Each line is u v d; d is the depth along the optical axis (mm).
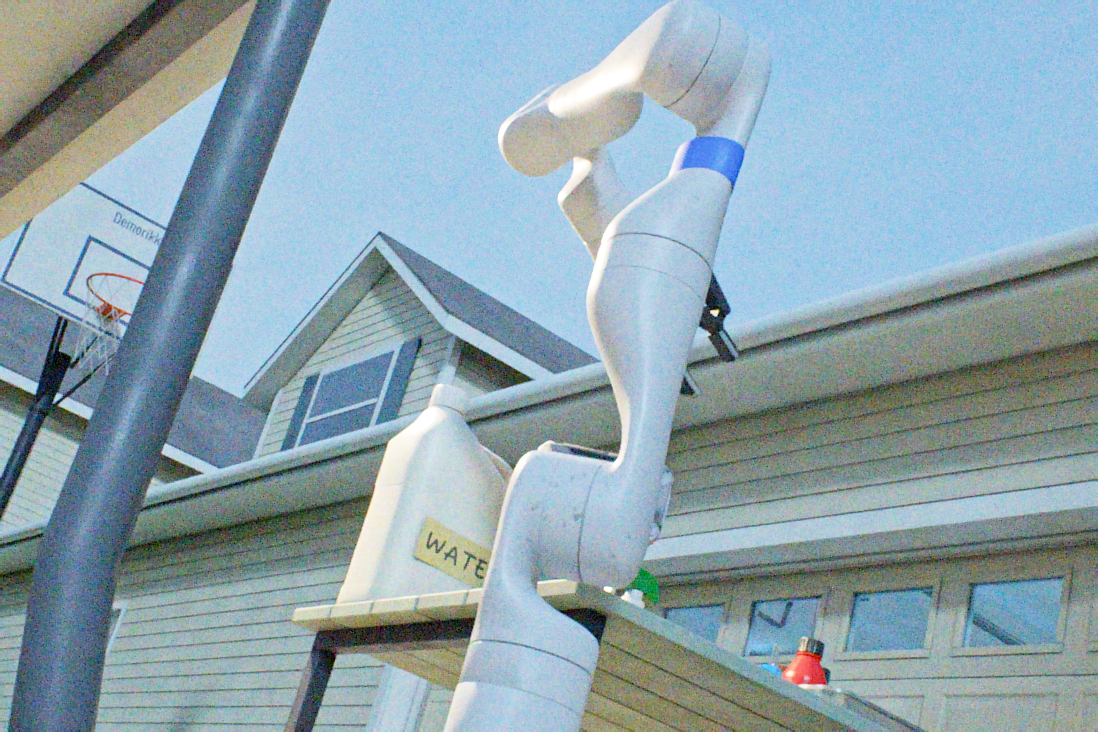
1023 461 5841
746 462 7144
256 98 549
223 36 888
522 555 1126
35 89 1004
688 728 1754
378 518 1793
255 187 543
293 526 10703
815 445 6811
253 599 10682
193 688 10782
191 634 11246
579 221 1621
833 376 6691
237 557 11227
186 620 11436
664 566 7377
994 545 6001
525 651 1077
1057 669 5587
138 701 11444
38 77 988
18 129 1037
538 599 1105
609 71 1383
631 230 1222
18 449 8039
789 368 6733
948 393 6316
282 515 10931
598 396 7569
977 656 5894
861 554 6523
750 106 1295
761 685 1500
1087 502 5499
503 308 15082
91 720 465
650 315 1186
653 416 1158
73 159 1081
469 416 8364
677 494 7446
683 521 7310
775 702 1543
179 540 12280
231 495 10764
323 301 15065
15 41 955
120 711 11633
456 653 1725
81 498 480
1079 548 5750
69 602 467
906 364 6414
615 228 1236
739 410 7272
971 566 6116
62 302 7893
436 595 1573
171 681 11143
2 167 1061
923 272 5959
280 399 15516
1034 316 5798
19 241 7815
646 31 1322
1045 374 5952
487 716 1061
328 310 15081
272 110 552
